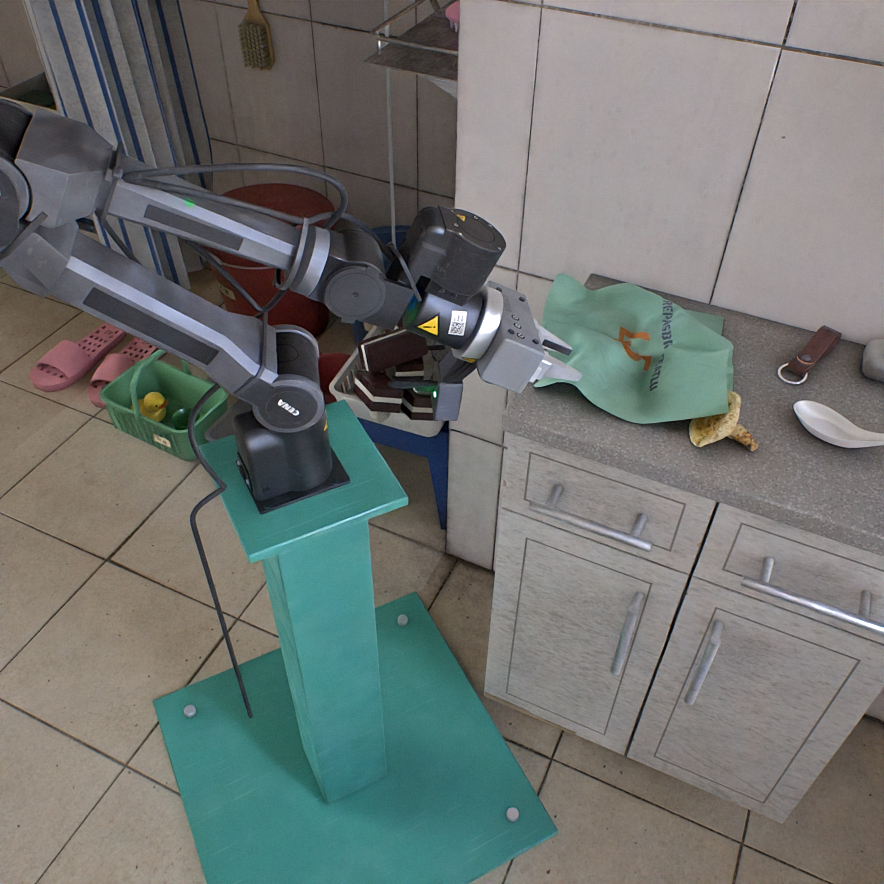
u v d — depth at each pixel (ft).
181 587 5.148
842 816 4.226
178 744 4.394
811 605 2.730
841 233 3.025
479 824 4.129
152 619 4.981
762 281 3.271
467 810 4.177
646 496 2.935
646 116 3.059
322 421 2.613
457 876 3.958
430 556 5.349
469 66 3.228
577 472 3.007
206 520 5.529
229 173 7.218
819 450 2.825
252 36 6.120
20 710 4.564
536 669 3.962
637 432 2.873
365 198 6.760
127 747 4.420
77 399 6.349
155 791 4.259
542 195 3.444
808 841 4.137
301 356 2.486
